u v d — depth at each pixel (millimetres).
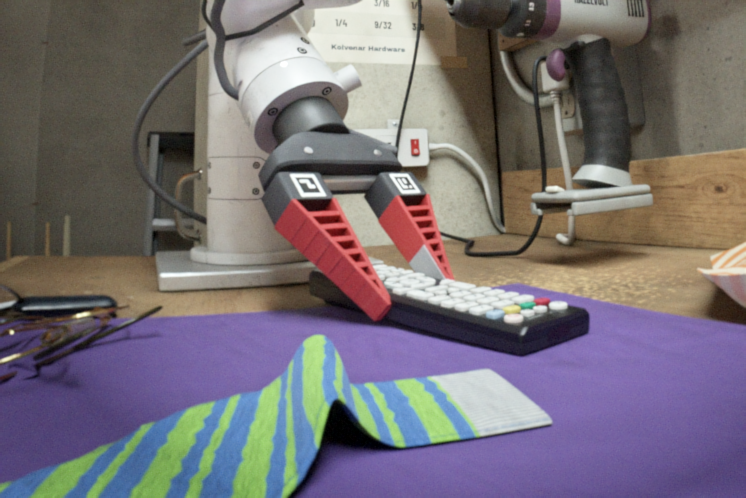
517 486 139
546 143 842
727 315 295
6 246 1939
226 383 228
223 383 228
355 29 915
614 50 674
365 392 213
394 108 906
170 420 179
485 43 998
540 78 868
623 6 582
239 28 458
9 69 2111
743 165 513
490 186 932
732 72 563
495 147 954
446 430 174
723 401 179
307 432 156
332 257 343
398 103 911
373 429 169
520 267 540
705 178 551
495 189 934
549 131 838
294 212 352
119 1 2354
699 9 608
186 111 2349
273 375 241
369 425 170
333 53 892
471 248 715
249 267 494
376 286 334
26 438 154
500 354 265
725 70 571
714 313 303
